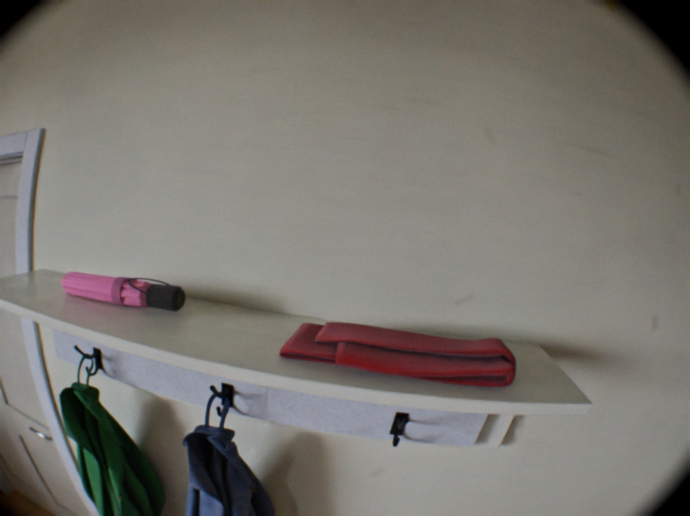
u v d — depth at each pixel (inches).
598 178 20.56
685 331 21.04
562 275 22.29
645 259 20.91
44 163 26.50
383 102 21.92
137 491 27.48
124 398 29.67
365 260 24.09
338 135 22.78
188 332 19.68
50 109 25.45
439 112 21.53
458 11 19.50
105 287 21.58
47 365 30.98
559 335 23.05
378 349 18.36
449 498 26.99
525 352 21.56
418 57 20.88
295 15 21.25
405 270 23.84
